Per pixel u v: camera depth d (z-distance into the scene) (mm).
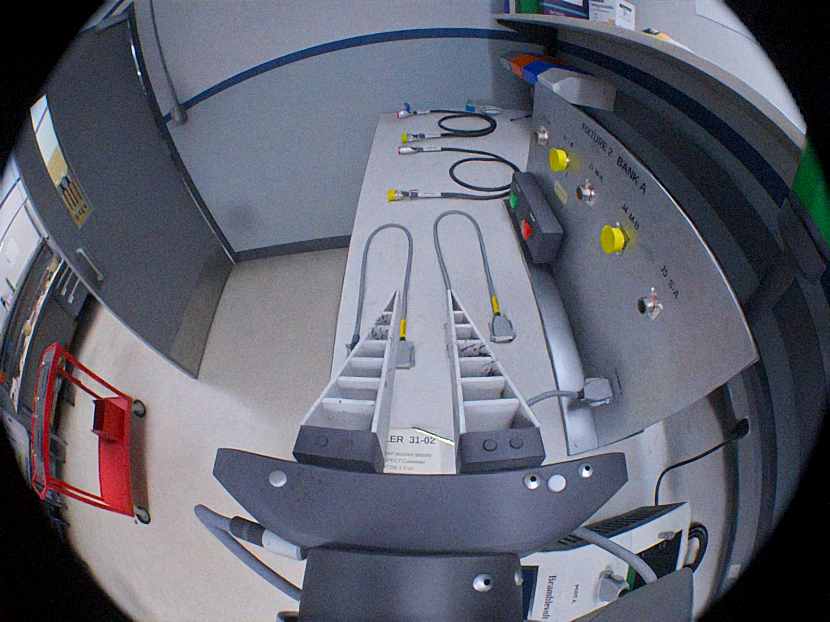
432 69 982
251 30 700
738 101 97
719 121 218
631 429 245
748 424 169
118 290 818
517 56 699
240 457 75
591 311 362
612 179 267
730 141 211
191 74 778
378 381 116
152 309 1060
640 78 405
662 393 199
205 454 1104
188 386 1343
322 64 927
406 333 470
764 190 161
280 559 805
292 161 1330
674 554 120
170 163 1124
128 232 874
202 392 1321
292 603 651
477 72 984
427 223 619
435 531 58
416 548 54
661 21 201
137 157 841
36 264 922
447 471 341
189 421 1212
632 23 276
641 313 226
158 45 525
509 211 606
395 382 423
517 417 105
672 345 191
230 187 1401
